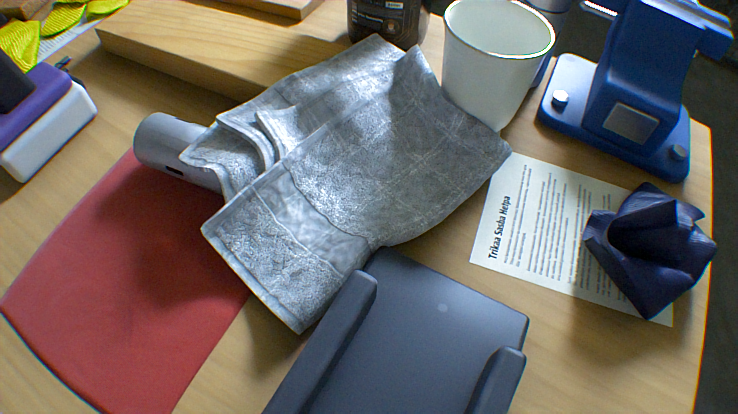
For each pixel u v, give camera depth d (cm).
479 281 30.6
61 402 24.2
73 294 29.0
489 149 33.6
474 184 33.4
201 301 29.2
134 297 29.1
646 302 26.4
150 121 32.9
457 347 24.9
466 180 33.1
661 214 26.1
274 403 20.2
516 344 25.1
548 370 26.7
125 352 26.7
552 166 37.0
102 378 25.5
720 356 106.8
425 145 35.3
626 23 34.7
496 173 36.4
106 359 26.3
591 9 45.4
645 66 34.6
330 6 51.7
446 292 27.5
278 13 50.2
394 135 34.4
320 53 39.8
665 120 32.3
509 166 36.9
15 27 50.8
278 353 27.4
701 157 38.3
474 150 34.2
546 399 25.6
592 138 37.7
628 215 27.0
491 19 32.9
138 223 32.9
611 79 33.8
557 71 42.9
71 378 25.2
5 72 29.9
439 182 33.3
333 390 23.3
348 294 23.7
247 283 29.2
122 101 41.6
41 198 34.2
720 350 107.9
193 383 25.9
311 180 32.4
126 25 43.8
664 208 25.8
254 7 51.1
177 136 31.9
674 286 26.6
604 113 35.5
